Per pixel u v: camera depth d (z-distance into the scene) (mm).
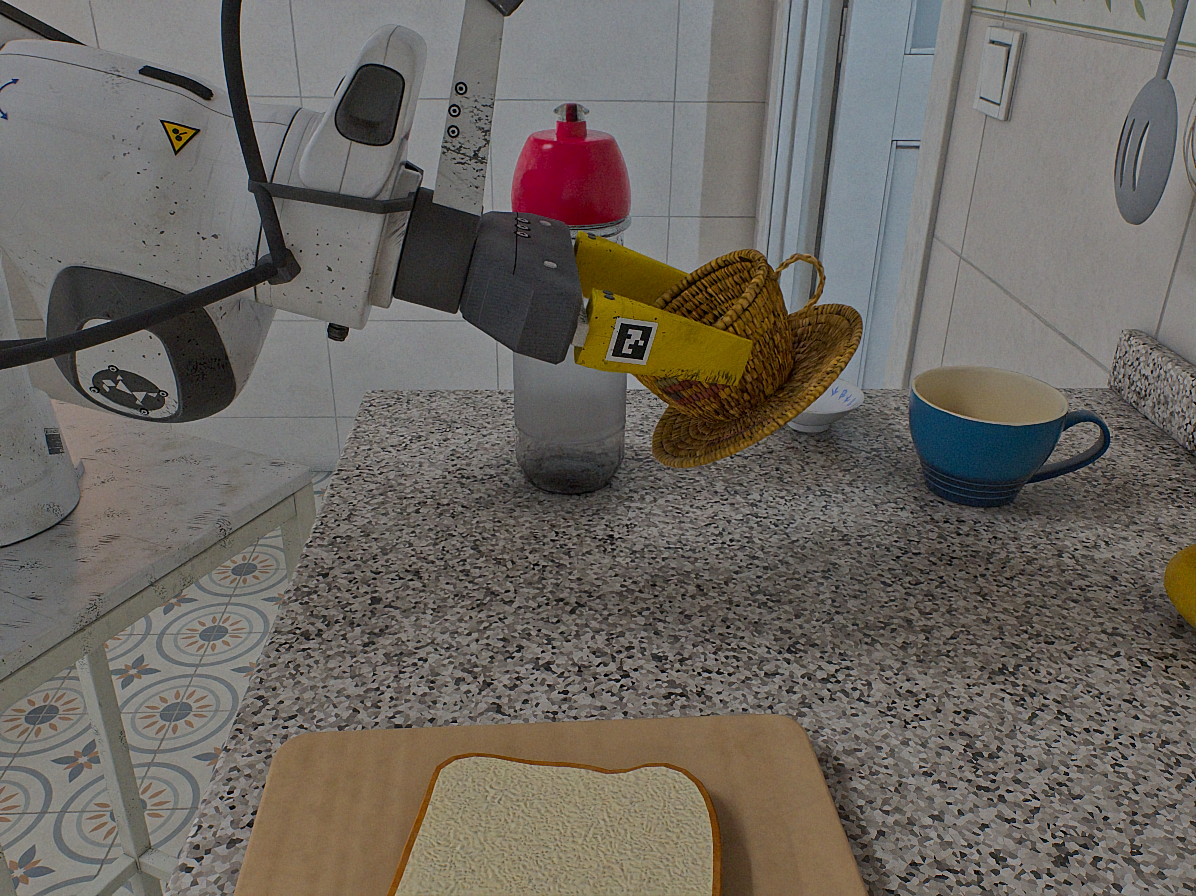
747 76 2237
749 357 468
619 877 366
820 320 522
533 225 503
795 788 423
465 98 437
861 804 437
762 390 481
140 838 1362
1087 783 451
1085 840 423
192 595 2126
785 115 2113
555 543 619
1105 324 884
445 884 362
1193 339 766
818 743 470
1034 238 1012
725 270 518
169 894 393
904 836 422
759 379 476
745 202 2358
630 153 2299
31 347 366
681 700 494
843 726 480
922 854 414
